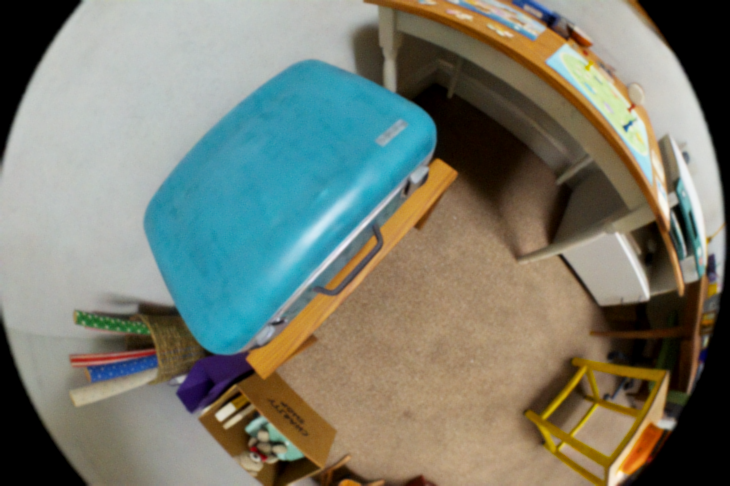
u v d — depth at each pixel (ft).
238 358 2.474
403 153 0.995
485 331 2.604
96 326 0.907
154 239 0.988
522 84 1.066
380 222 1.353
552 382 2.231
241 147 1.071
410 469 2.134
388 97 1.071
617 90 0.765
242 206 0.976
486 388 2.390
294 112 1.097
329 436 2.179
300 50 1.555
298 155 1.017
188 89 1.093
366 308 2.822
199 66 1.023
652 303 1.781
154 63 0.719
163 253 0.958
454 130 3.385
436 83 3.714
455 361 2.547
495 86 2.864
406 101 1.075
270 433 2.036
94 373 0.633
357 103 1.088
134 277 1.621
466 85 3.252
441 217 3.034
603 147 0.827
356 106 1.083
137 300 1.786
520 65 0.954
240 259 0.924
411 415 2.403
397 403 2.469
